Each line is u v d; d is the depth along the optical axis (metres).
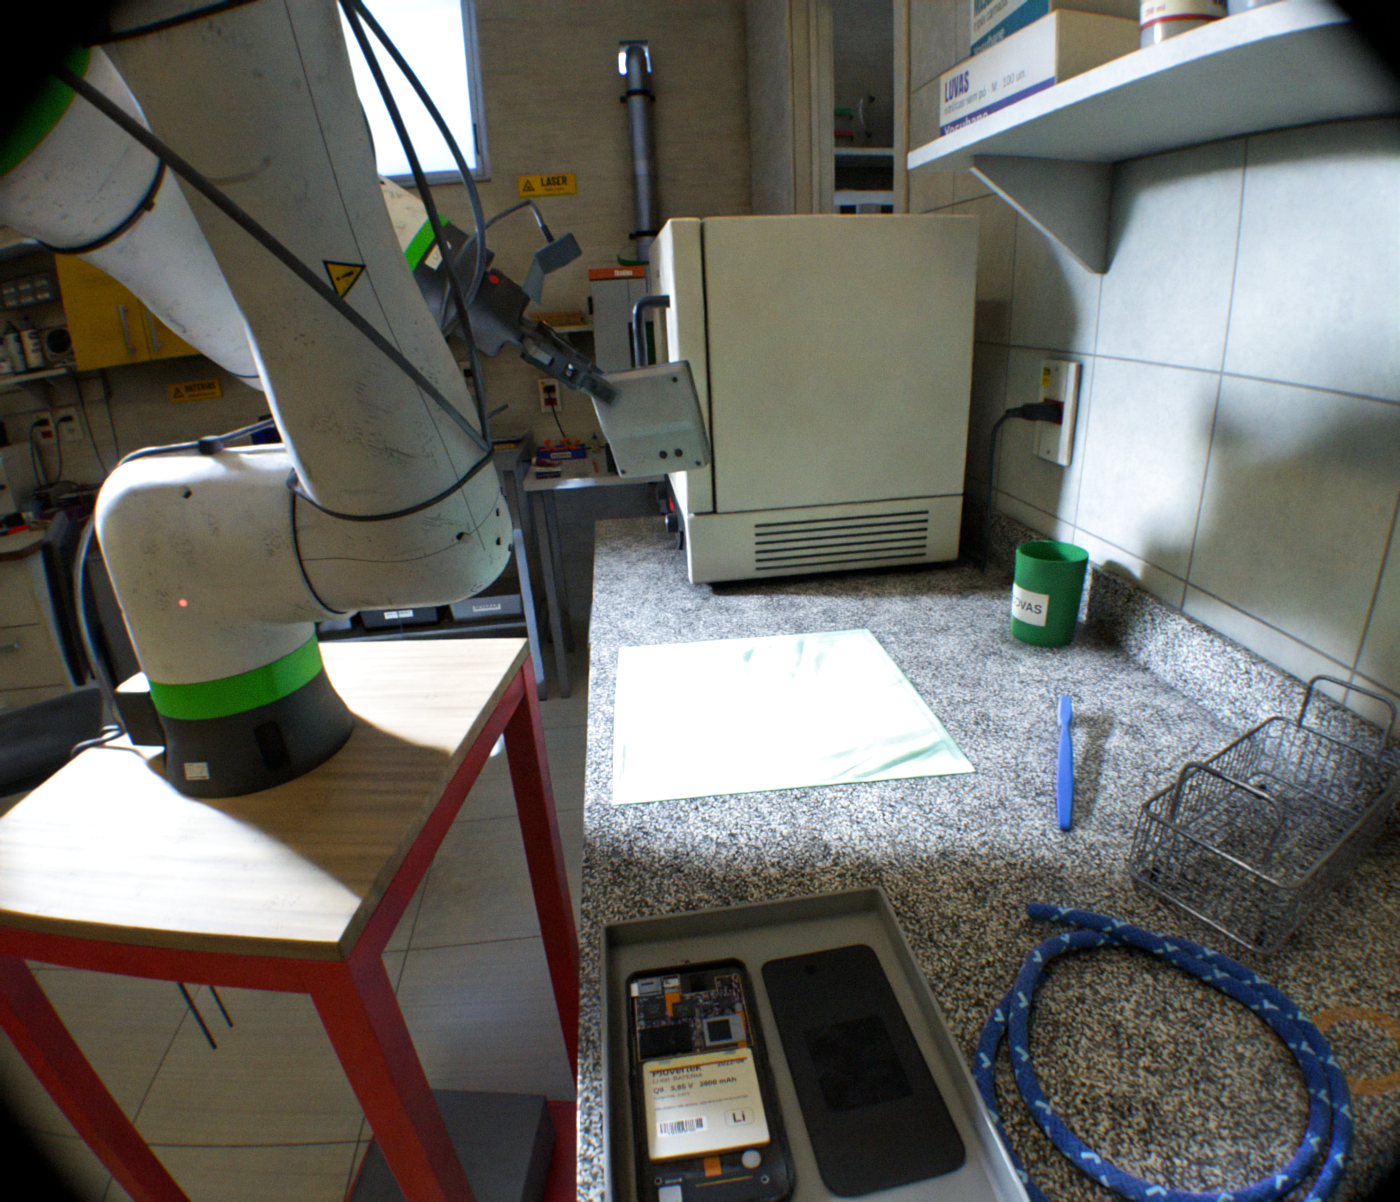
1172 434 0.709
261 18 0.268
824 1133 0.338
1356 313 0.489
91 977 1.491
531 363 0.706
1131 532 0.789
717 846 0.543
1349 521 0.521
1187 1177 0.303
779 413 0.937
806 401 0.936
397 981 1.519
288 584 0.505
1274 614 0.605
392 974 1.537
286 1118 1.219
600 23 2.324
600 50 2.357
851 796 0.590
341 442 0.424
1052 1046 0.378
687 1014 0.400
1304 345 0.541
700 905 0.489
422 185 0.361
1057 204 0.743
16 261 2.266
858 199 2.322
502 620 2.800
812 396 0.935
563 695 2.637
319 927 0.431
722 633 0.893
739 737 0.676
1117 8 0.554
